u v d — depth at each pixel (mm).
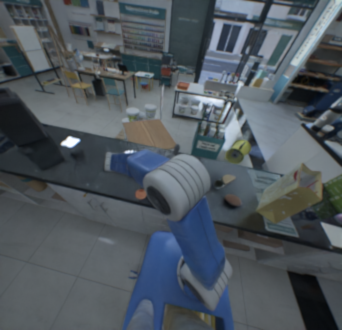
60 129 1306
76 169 999
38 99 3742
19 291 1233
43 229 1592
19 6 4213
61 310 1182
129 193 908
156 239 507
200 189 208
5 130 981
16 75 4484
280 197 740
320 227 883
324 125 1832
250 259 1601
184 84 3355
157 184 186
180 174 196
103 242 1564
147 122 2008
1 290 1225
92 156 1105
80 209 1362
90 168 1019
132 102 4228
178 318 370
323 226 878
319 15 4094
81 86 3423
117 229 1675
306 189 662
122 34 5371
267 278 1491
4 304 1171
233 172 1147
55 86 4469
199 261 254
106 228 1670
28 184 1370
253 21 4506
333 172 1511
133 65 5826
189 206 199
